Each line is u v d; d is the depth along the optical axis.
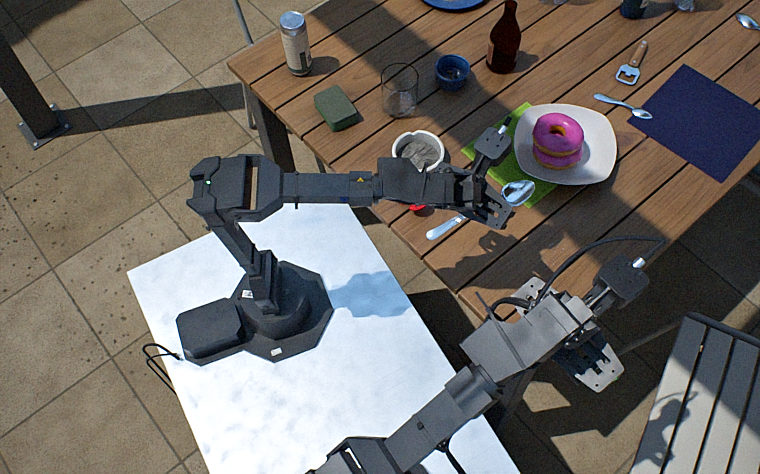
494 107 1.509
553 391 1.953
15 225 2.289
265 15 2.749
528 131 1.455
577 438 1.887
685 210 1.363
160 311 1.360
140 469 1.881
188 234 2.250
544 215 1.367
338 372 1.285
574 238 1.339
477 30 1.627
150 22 2.750
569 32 1.615
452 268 1.314
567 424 1.906
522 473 1.845
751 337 1.564
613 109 1.510
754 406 1.464
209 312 1.296
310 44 1.621
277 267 1.247
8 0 2.855
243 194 0.950
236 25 2.725
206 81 2.582
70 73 2.626
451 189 0.984
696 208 1.365
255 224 1.454
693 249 2.166
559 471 1.845
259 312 1.262
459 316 2.076
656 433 1.444
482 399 0.714
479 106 1.516
